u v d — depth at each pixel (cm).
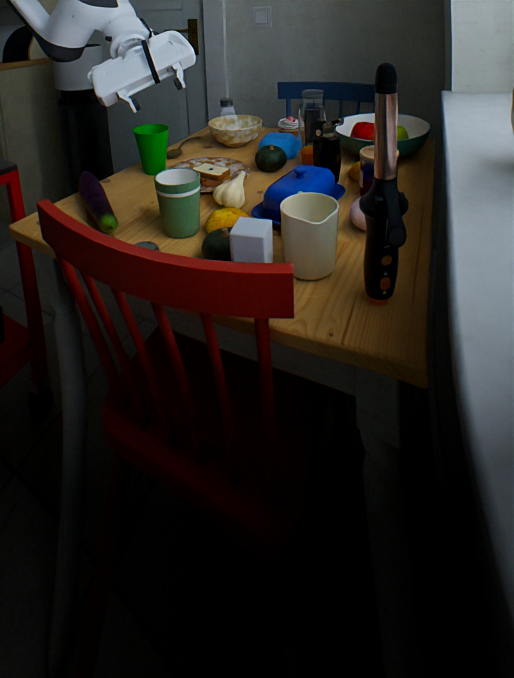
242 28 168.6
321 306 43.2
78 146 171.7
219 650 63.3
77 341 63.2
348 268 50.5
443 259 79.9
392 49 144.2
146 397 56.2
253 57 167.0
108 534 55.2
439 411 77.6
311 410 53.6
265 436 42.3
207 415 53.4
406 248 53.9
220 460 48.1
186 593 67.2
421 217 62.3
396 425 37.7
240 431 51.2
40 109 199.4
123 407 54.6
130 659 63.6
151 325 120.8
